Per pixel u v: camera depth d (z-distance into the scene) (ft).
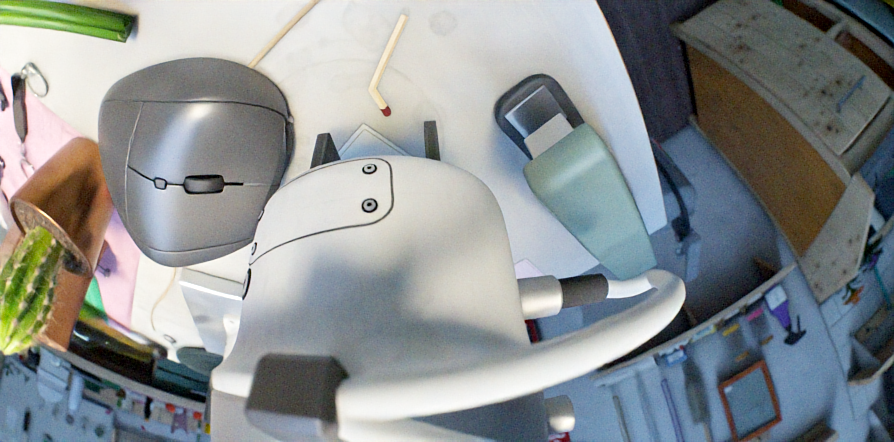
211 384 1.194
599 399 3.334
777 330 2.008
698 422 2.151
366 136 0.446
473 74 0.391
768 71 1.549
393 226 0.201
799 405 1.371
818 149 1.174
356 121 0.426
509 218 0.634
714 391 2.329
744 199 2.895
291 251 0.197
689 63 3.065
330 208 0.208
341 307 0.171
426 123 0.320
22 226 0.205
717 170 3.332
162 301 0.779
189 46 0.285
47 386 1.771
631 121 0.466
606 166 0.288
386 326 0.166
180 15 0.249
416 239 0.199
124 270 0.627
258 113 0.336
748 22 1.759
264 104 0.339
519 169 0.533
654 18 2.637
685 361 2.777
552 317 4.399
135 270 0.632
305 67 0.351
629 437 2.798
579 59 0.378
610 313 3.799
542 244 0.724
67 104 0.254
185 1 0.238
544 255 0.764
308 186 0.226
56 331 0.300
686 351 2.824
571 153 0.293
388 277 0.182
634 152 0.523
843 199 0.990
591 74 0.397
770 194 2.301
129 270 0.629
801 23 1.198
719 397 2.245
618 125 0.472
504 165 0.522
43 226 0.220
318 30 0.317
